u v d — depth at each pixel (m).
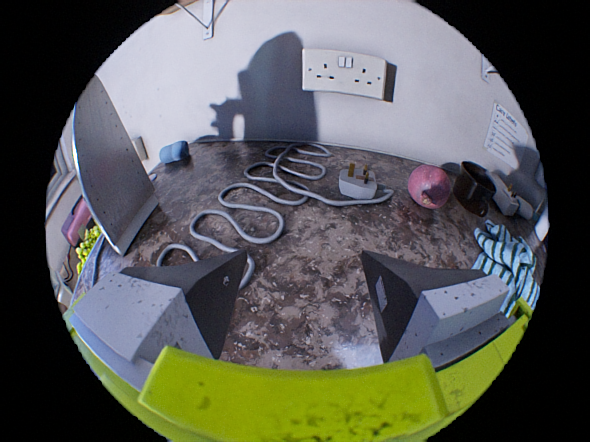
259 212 0.274
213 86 0.342
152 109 0.384
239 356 0.150
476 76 0.172
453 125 0.295
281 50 0.272
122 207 0.200
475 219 0.264
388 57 0.240
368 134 0.380
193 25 0.204
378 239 0.241
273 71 0.311
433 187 0.231
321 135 0.406
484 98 0.201
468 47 0.122
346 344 0.159
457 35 0.114
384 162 0.370
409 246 0.232
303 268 0.216
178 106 0.382
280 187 0.311
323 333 0.168
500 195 0.274
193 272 0.061
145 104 0.369
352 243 0.238
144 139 0.465
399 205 0.284
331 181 0.321
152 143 0.476
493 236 0.218
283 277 0.209
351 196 0.293
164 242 0.238
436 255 0.220
